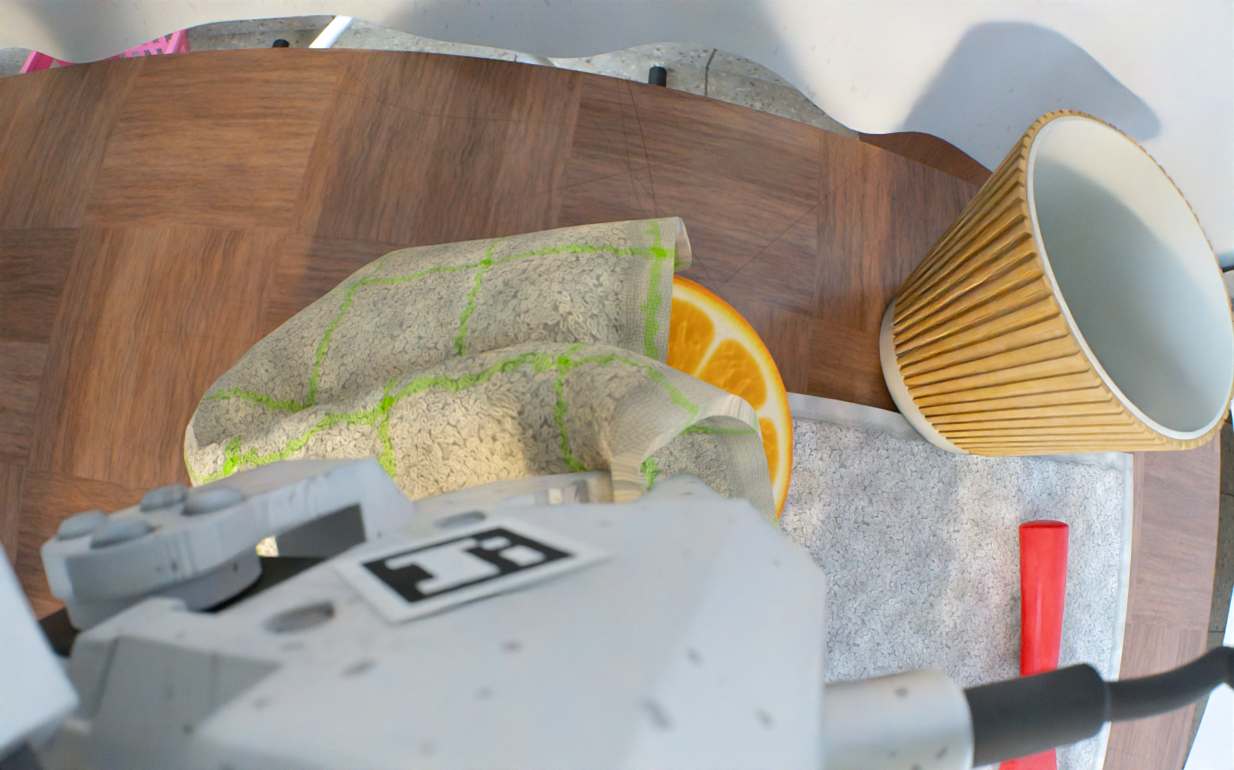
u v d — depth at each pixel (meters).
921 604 0.253
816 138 0.258
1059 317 0.142
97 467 0.224
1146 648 0.273
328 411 0.146
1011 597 0.258
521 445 0.130
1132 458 0.269
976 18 0.171
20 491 0.219
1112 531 0.266
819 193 0.257
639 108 0.250
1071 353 0.145
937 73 0.209
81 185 0.223
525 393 0.128
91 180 0.224
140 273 0.227
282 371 0.169
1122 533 0.267
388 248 0.238
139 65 0.227
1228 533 1.119
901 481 0.253
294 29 0.924
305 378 0.168
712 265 0.251
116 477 0.225
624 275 0.156
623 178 0.248
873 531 0.251
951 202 0.265
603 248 0.160
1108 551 0.266
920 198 0.263
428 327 0.160
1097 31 0.161
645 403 0.112
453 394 0.136
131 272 0.226
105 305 0.225
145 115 0.227
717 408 0.128
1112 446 0.165
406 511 0.080
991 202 0.162
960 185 0.266
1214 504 0.282
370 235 0.237
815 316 0.255
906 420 0.253
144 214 0.227
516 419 0.129
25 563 0.219
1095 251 0.201
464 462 0.136
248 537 0.058
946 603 0.254
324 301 0.183
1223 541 1.116
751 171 0.254
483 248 0.175
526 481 0.117
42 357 0.221
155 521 0.056
